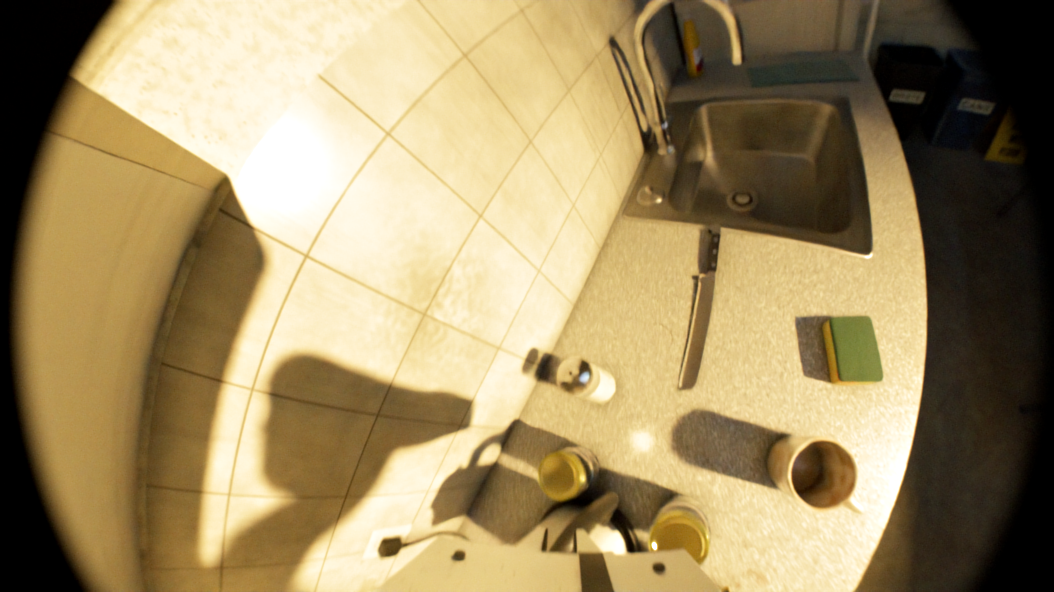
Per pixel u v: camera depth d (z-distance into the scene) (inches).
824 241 11.08
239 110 4.35
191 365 4.93
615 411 16.00
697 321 14.86
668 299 16.78
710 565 9.02
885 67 17.36
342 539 10.57
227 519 5.90
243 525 6.44
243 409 6.49
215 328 5.45
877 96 9.23
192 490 4.87
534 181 14.25
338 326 8.90
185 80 2.77
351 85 6.35
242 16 3.01
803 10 11.85
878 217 8.92
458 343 13.74
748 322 13.02
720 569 8.65
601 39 14.14
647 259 18.92
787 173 19.02
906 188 7.67
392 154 8.45
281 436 7.74
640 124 21.56
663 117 18.72
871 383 7.32
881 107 9.01
